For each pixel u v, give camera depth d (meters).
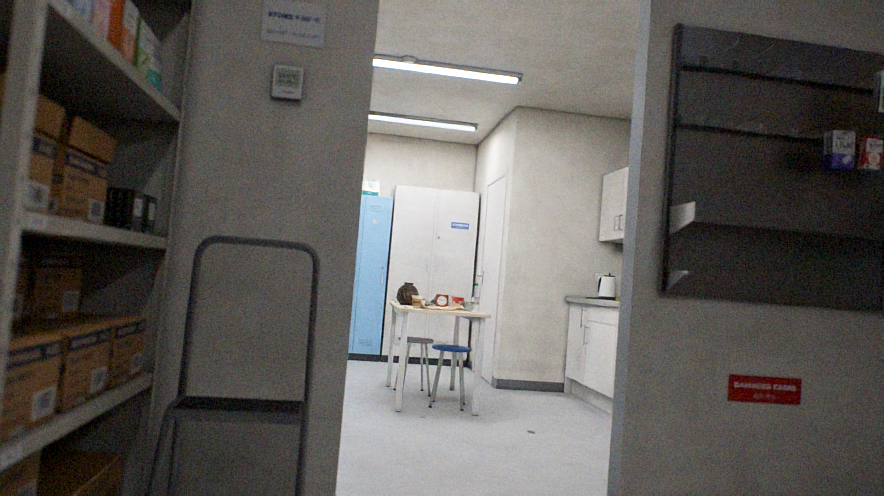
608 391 4.929
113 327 1.730
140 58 1.752
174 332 2.087
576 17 3.922
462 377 4.887
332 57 2.199
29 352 1.255
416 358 7.049
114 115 2.041
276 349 2.134
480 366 4.550
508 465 3.336
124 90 1.723
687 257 2.348
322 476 2.142
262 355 2.127
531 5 3.807
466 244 7.131
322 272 2.167
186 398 1.912
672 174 2.345
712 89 2.389
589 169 6.016
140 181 2.089
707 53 2.391
